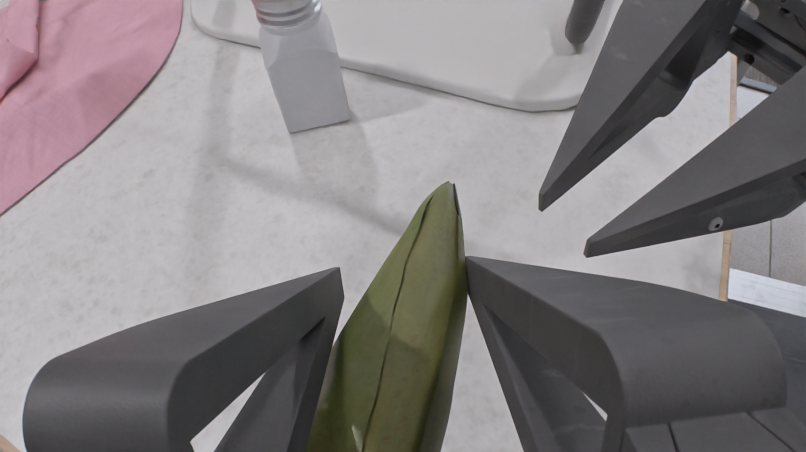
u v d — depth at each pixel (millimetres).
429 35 351
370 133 311
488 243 258
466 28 353
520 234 260
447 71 325
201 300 249
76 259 269
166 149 316
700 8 107
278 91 284
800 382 653
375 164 296
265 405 90
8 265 270
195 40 391
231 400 62
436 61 332
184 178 300
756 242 1073
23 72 374
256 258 262
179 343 59
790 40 139
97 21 422
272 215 278
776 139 93
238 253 264
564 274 83
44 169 310
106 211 289
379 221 271
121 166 310
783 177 96
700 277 237
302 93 290
